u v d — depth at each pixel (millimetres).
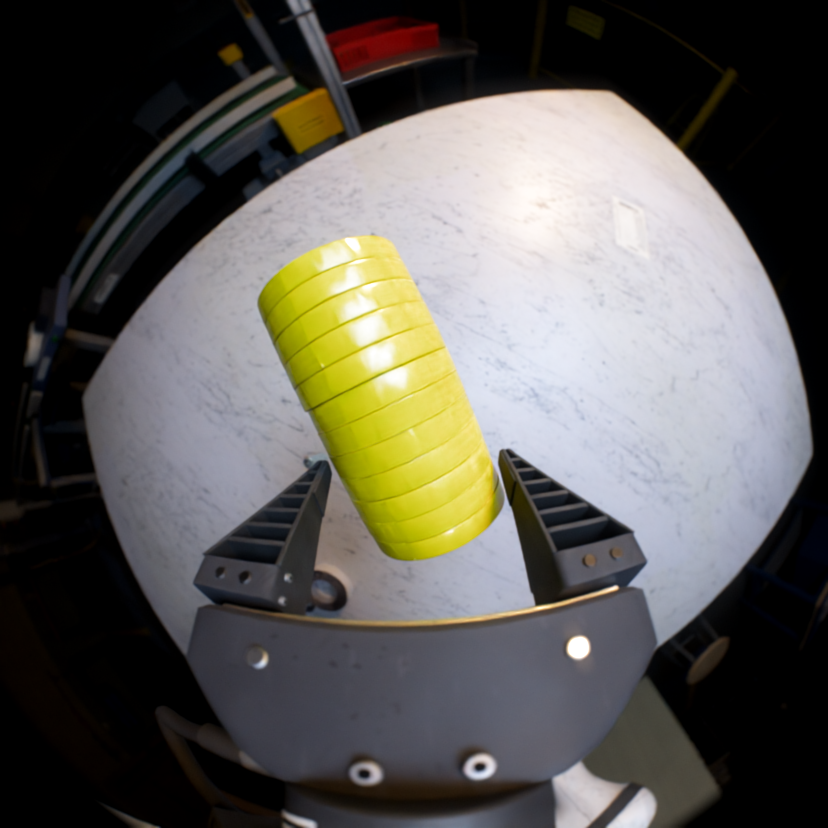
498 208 390
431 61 493
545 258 381
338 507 418
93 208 1448
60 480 764
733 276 315
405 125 413
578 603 56
